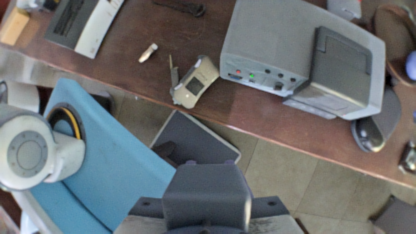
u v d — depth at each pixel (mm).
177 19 472
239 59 325
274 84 374
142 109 1412
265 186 1306
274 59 301
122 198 229
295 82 334
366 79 265
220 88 458
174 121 1154
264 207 77
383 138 348
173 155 1155
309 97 336
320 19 289
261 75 360
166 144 1040
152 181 223
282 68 300
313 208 1255
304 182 1270
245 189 57
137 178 226
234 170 76
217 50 459
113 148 230
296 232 53
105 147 231
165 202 54
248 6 306
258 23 304
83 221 219
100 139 232
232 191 56
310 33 293
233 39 309
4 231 631
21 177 122
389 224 918
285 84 361
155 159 249
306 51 294
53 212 188
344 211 1215
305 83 307
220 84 459
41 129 158
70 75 1510
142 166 225
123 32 490
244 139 1326
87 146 235
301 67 296
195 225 54
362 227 1178
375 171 402
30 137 138
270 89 415
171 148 1047
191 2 468
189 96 423
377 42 272
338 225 1218
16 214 680
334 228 1222
